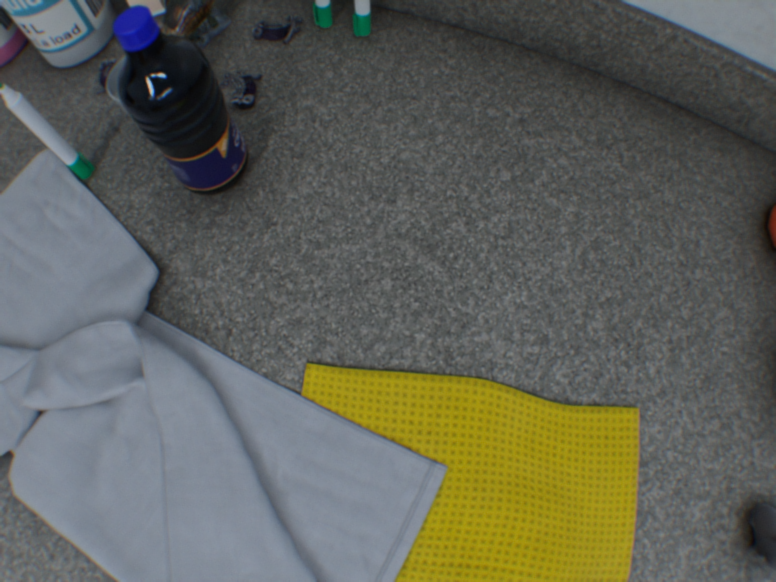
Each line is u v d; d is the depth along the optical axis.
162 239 0.361
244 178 0.377
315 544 0.291
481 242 0.361
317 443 0.313
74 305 0.342
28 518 0.293
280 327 0.341
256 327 0.341
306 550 0.290
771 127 0.368
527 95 0.404
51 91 0.412
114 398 0.309
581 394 0.327
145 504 0.297
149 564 0.282
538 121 0.396
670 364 0.333
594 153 0.387
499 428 0.318
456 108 0.398
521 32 0.405
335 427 0.316
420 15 0.429
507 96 0.403
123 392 0.298
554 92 0.406
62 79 0.416
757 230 0.368
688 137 0.396
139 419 0.315
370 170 0.379
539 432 0.316
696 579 0.283
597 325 0.342
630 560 0.288
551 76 0.412
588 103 0.403
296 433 0.315
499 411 0.321
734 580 0.281
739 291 0.351
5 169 0.385
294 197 0.372
